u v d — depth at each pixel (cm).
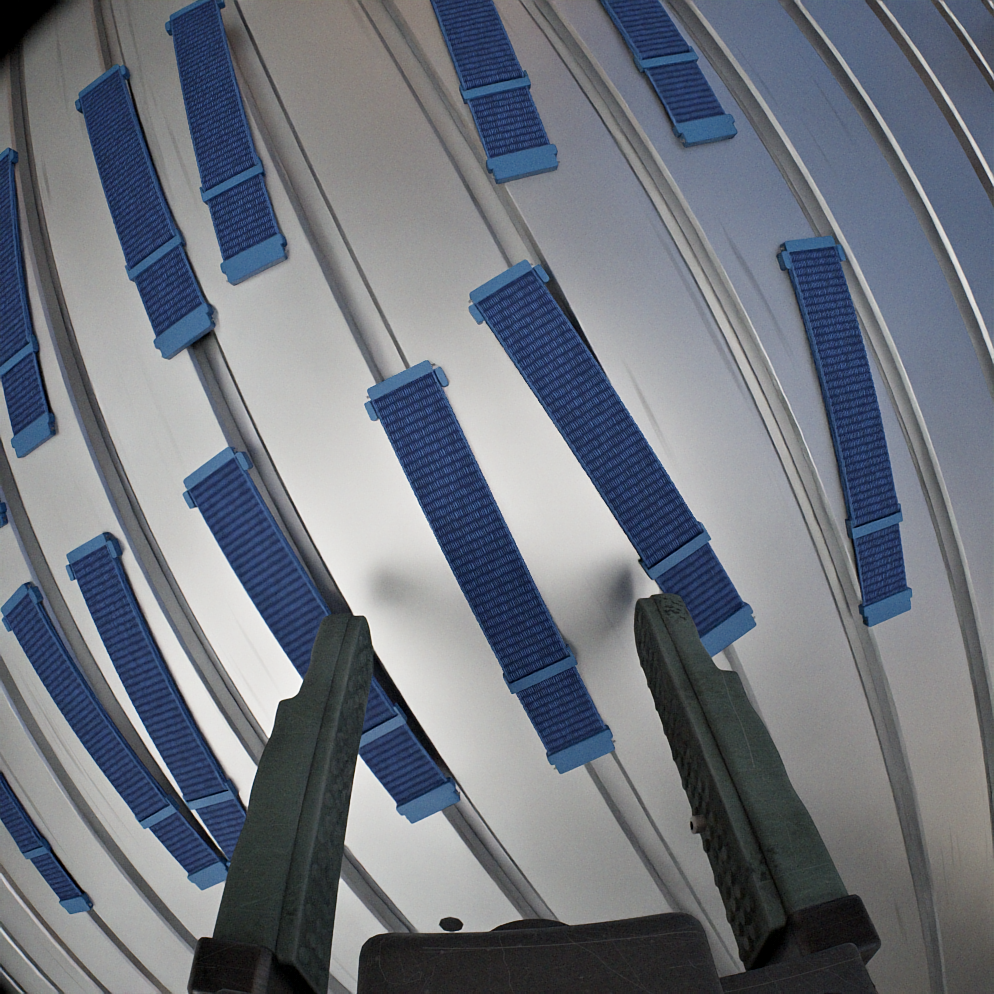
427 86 18.1
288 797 10.0
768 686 20.6
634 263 18.5
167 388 17.5
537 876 20.7
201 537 18.1
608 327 18.7
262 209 16.8
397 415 18.0
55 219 16.0
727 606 19.8
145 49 15.4
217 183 16.4
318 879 8.9
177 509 17.9
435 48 16.9
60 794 18.5
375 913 20.4
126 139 15.6
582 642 19.7
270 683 18.9
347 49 16.5
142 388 17.3
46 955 19.3
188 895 19.5
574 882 20.8
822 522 20.9
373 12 17.4
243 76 17.0
